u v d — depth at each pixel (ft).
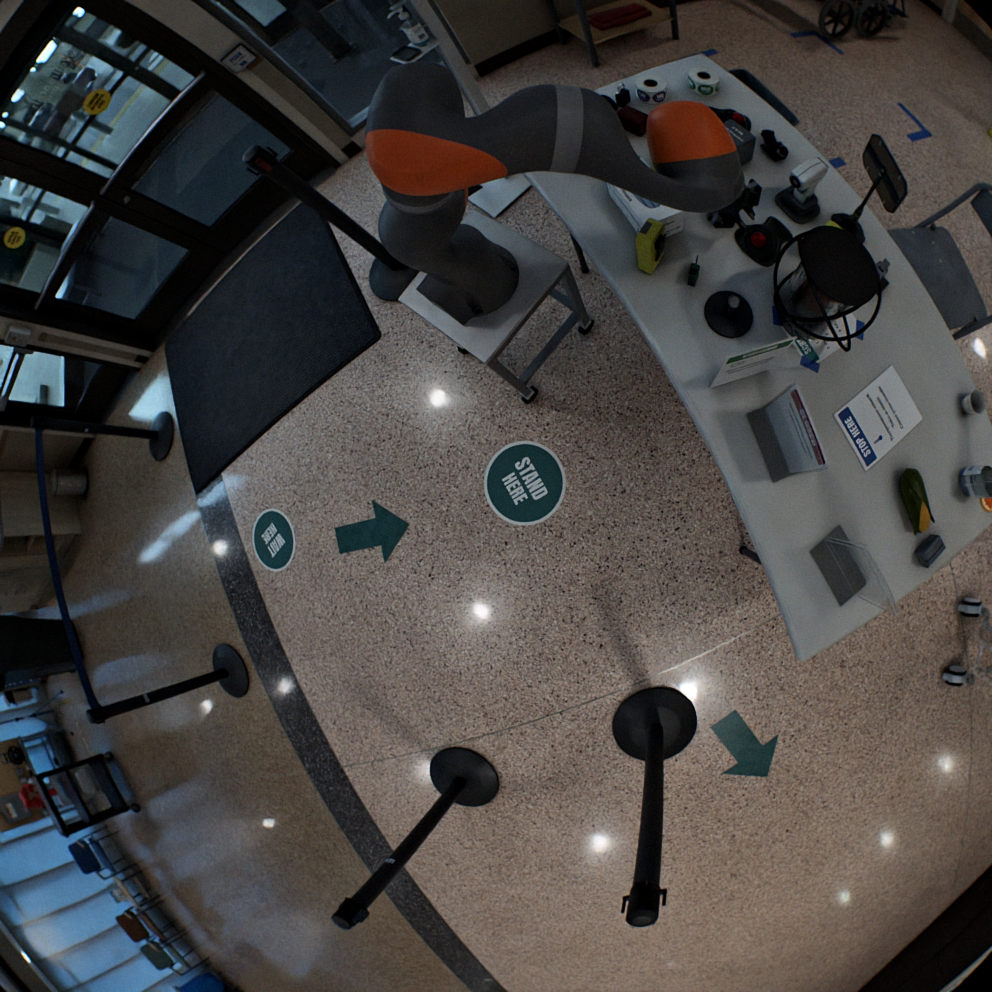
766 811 4.394
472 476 5.956
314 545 6.833
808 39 3.747
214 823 8.282
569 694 5.461
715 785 4.710
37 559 9.748
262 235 7.585
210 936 9.644
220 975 10.298
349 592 6.597
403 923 6.346
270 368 7.233
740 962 4.007
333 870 6.895
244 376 7.471
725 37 4.412
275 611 7.141
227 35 3.326
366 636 6.493
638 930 4.821
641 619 5.190
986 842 2.242
